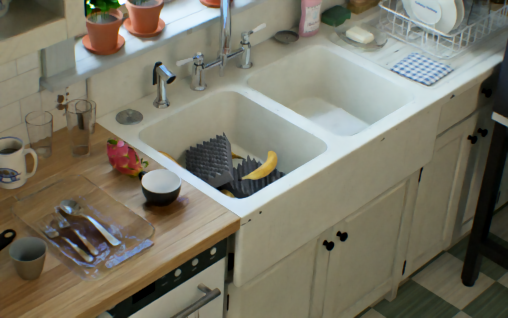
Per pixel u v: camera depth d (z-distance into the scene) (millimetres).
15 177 2690
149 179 2717
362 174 3045
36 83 2806
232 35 3292
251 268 2816
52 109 2894
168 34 3044
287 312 3177
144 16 2981
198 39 3178
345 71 3397
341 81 3425
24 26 2391
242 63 3274
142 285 2482
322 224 3001
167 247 2559
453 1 3350
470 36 3521
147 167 2825
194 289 2737
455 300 3789
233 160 3200
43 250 2430
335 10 3574
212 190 2756
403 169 3229
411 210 3500
